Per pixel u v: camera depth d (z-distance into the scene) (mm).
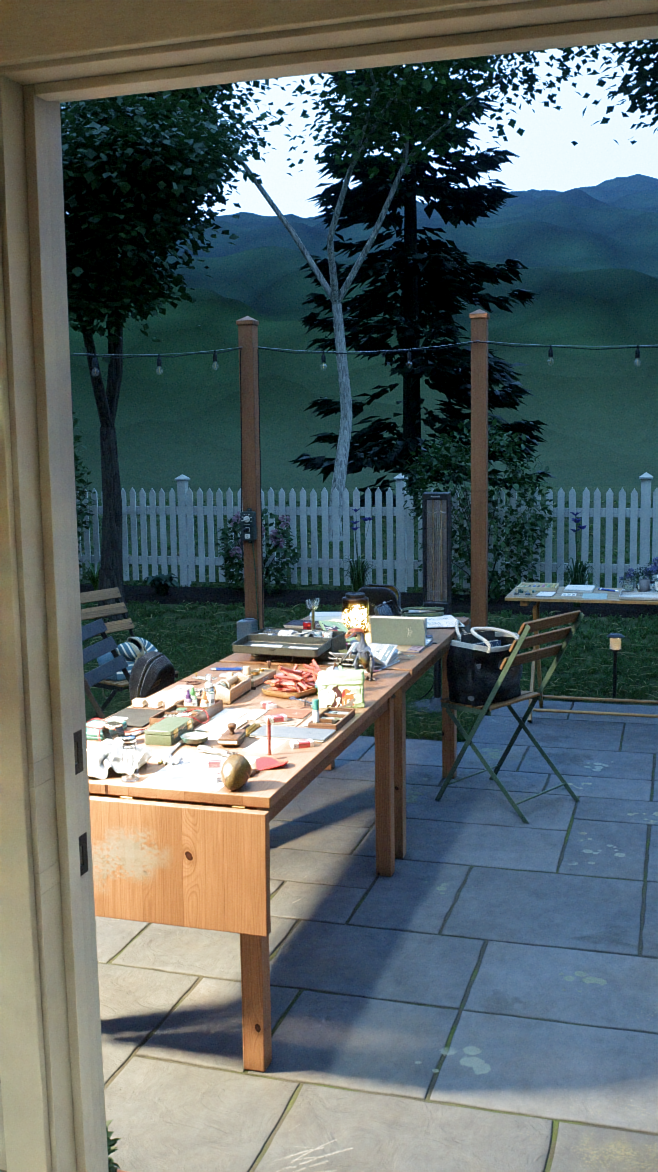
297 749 3135
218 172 8792
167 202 9369
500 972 3408
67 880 1575
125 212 8763
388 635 4620
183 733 3265
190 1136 2624
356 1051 2981
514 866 4244
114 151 8678
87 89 1416
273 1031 3098
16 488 1460
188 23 1298
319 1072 2885
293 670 3790
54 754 1554
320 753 3108
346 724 3396
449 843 4495
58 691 1539
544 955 3513
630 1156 2520
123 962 3512
